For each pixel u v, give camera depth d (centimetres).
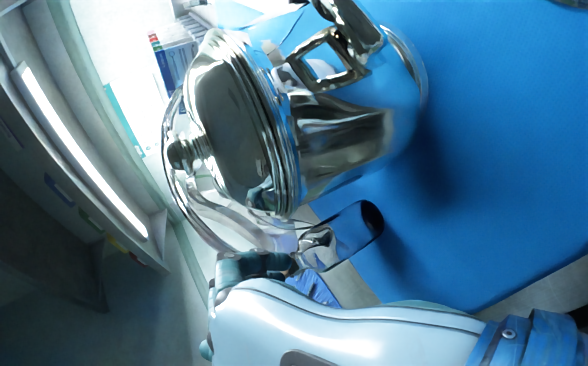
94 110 58.7
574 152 6.2
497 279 11.9
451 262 15.4
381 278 25.6
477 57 9.0
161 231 95.9
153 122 72.7
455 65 10.2
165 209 102.2
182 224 114.0
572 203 6.7
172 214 107.5
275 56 8.4
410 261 19.9
